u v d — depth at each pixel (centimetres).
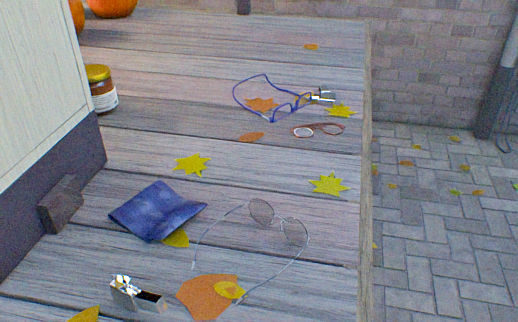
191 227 67.9
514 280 186.2
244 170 80.3
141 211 69.2
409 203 227.9
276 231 67.3
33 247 64.4
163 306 52.1
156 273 60.4
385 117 296.7
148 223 67.6
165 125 93.8
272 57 126.0
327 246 64.7
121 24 150.7
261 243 65.1
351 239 65.9
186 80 112.9
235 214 70.4
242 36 140.8
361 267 61.5
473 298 178.5
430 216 219.6
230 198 73.8
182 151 85.5
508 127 282.6
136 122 94.8
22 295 57.4
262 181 77.6
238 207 67.6
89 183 77.1
